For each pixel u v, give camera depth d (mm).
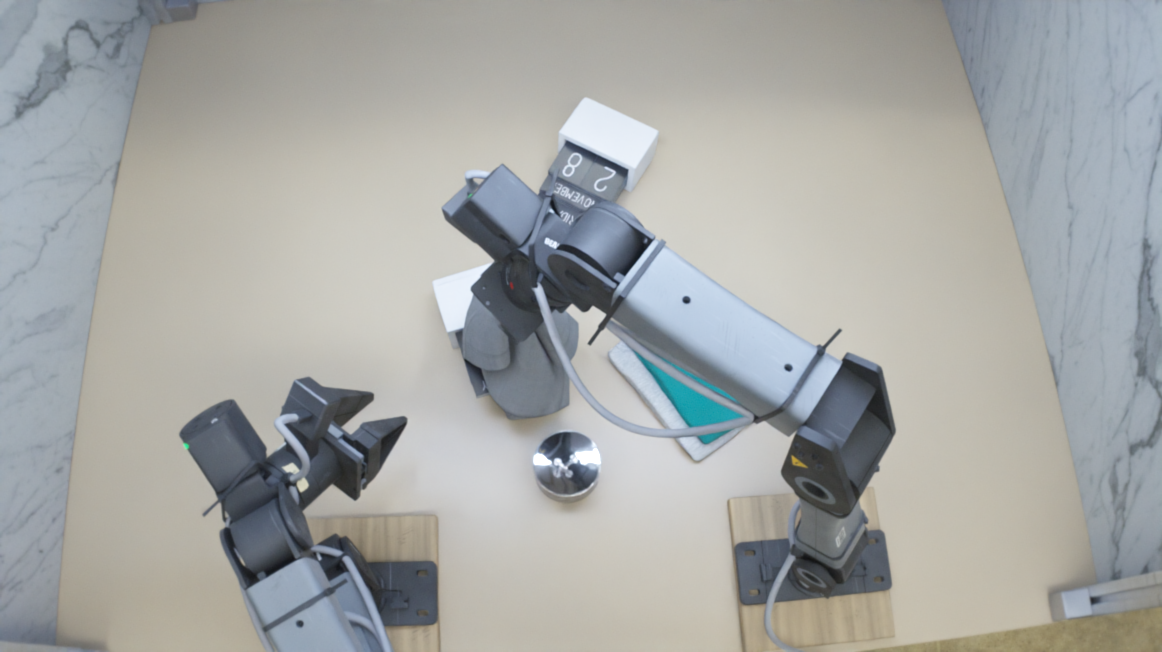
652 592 992
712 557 1009
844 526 788
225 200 1174
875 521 1011
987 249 1178
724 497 1037
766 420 629
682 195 1194
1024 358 1116
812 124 1248
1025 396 1095
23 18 924
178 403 1061
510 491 1033
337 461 803
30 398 941
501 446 1053
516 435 1059
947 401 1090
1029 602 992
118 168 1191
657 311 616
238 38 1286
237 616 964
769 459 1056
